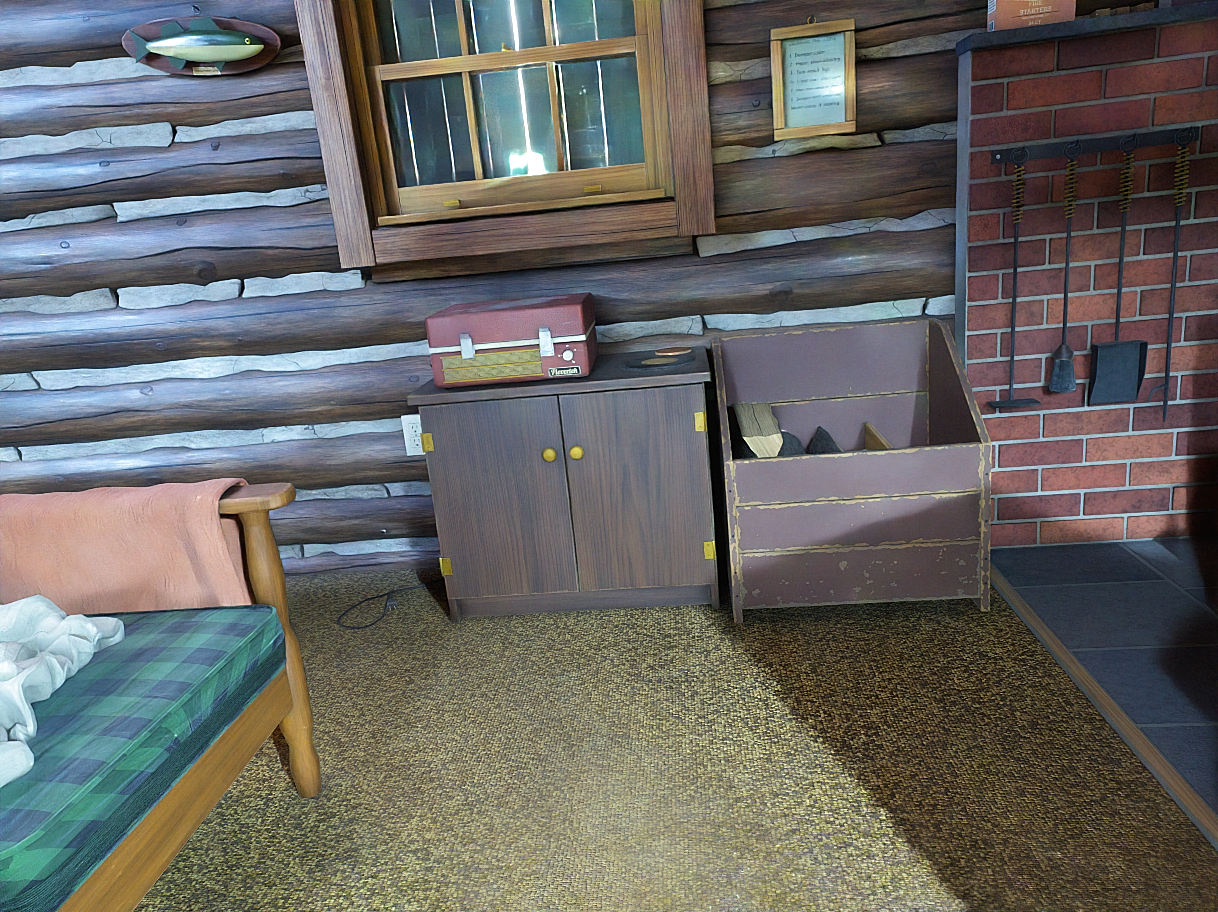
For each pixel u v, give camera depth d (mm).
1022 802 1442
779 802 1492
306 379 2565
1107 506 2349
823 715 1725
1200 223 2156
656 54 2255
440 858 1442
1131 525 2360
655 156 2337
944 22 2200
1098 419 2293
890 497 2024
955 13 2197
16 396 2655
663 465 2112
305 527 2673
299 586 2636
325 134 2335
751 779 1557
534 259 2429
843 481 2020
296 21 2304
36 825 974
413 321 2483
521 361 2081
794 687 1832
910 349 2354
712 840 1420
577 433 2108
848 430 2423
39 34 2360
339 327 2504
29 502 1508
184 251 2482
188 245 2477
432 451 2147
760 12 2224
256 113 2393
